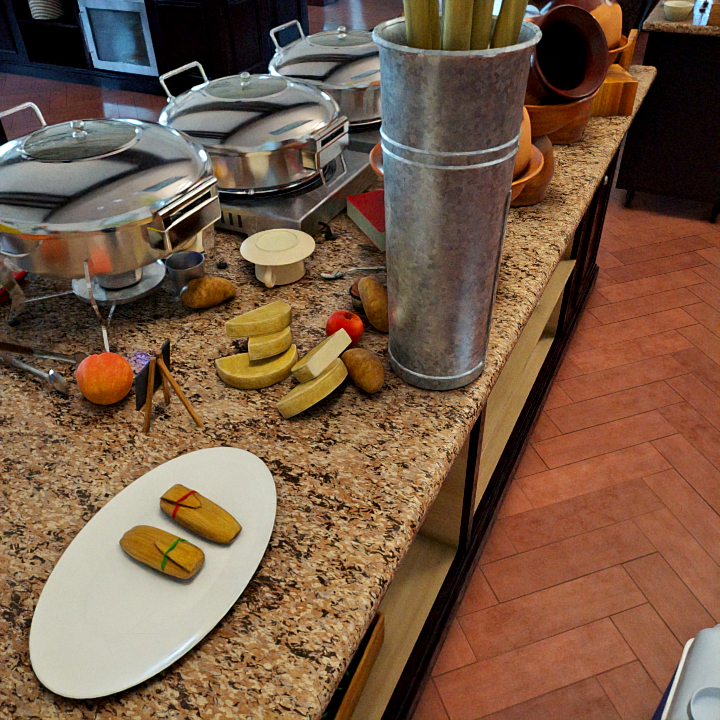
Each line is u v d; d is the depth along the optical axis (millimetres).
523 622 1775
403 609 1681
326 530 892
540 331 2022
